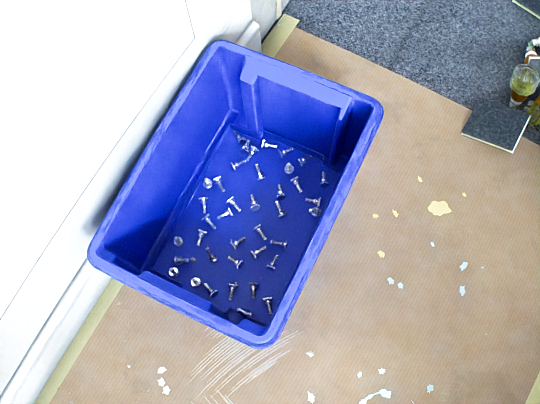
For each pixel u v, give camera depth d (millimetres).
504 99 1266
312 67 1302
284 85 1038
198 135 1151
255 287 1120
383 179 1205
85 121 825
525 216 1169
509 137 1176
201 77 1043
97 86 809
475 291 1119
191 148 1145
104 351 1096
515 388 1049
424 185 1198
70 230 937
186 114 1051
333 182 1204
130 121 952
